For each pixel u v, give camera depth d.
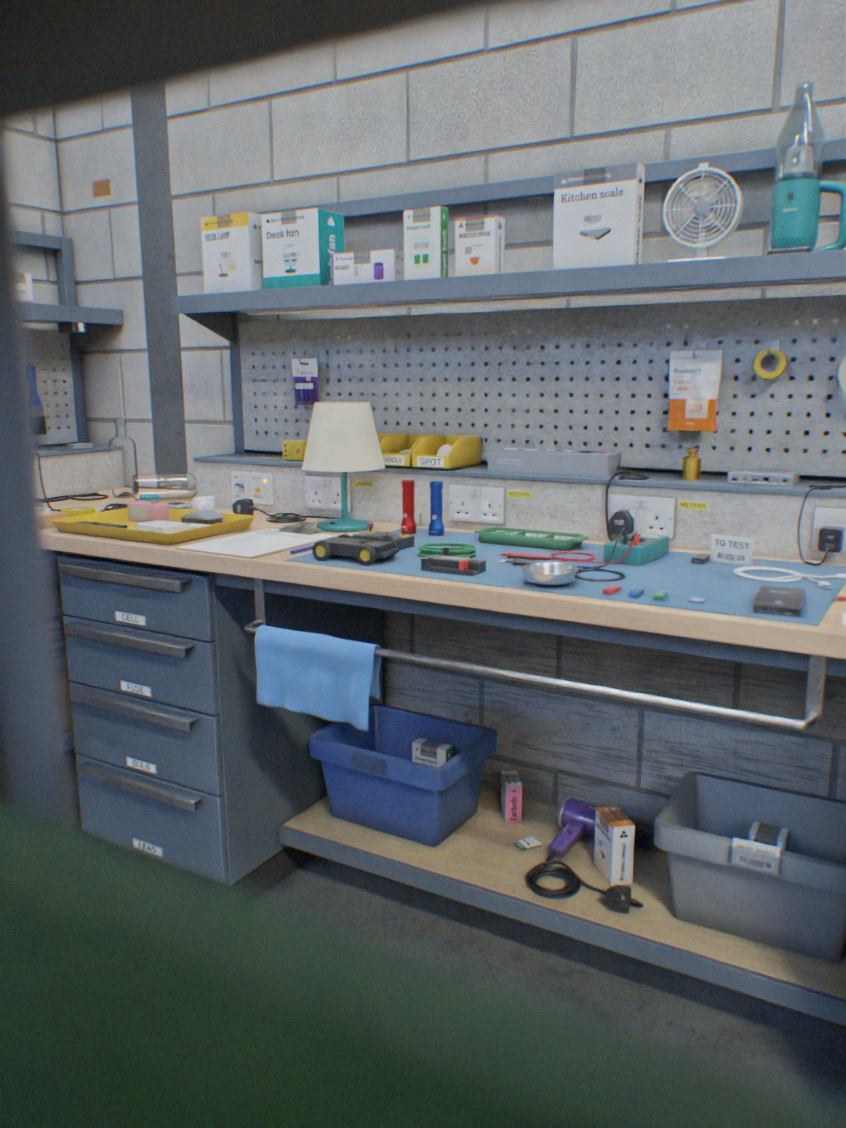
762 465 1.979
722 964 1.731
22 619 0.292
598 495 2.009
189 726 2.038
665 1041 1.754
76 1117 0.165
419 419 2.399
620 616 1.460
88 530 2.126
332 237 2.287
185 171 2.717
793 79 1.862
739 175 1.945
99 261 2.967
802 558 1.774
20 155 2.868
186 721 2.037
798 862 1.686
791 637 1.330
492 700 2.496
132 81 0.226
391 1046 0.129
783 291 1.941
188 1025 0.148
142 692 2.143
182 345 2.847
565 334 2.153
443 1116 0.124
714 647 1.451
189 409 2.881
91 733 2.273
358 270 2.201
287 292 2.277
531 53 2.126
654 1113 0.116
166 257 2.816
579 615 1.496
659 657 2.229
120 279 2.939
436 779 2.078
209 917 0.159
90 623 2.199
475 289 2.015
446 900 2.232
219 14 0.209
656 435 2.085
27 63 0.244
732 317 1.956
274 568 1.818
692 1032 1.778
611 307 2.086
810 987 1.665
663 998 1.876
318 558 1.814
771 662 1.410
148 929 0.156
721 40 1.917
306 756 2.347
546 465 2.092
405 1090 0.127
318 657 1.785
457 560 1.706
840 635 1.295
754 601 1.410
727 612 1.403
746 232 1.958
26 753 0.304
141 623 2.102
